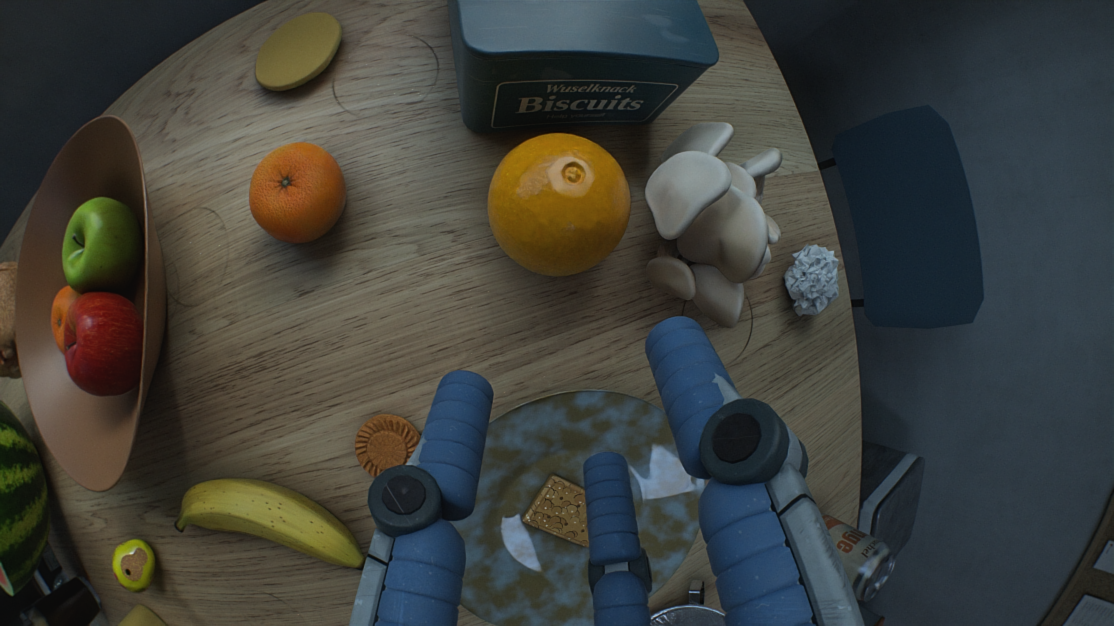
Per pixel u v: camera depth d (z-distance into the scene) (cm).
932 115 34.0
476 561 21.9
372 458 20.1
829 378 31.4
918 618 60.0
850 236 84.4
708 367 7.0
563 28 14.8
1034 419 32.6
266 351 19.5
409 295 21.9
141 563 12.6
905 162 42.7
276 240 19.6
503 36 14.1
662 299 26.2
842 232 86.7
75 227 8.9
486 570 22.2
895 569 77.4
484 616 21.2
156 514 15.9
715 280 22.5
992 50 21.7
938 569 58.0
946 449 62.1
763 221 17.4
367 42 20.4
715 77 27.6
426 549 5.5
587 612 23.6
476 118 20.3
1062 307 24.1
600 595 8.2
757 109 28.8
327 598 20.2
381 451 20.3
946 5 26.3
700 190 17.3
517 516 23.3
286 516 17.0
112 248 11.8
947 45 33.1
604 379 25.2
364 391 21.3
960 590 45.4
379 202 21.3
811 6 55.0
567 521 23.4
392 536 5.9
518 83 17.2
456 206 22.5
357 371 21.2
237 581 18.0
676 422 6.6
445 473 6.9
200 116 17.0
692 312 26.9
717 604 29.0
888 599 77.9
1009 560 29.5
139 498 15.4
